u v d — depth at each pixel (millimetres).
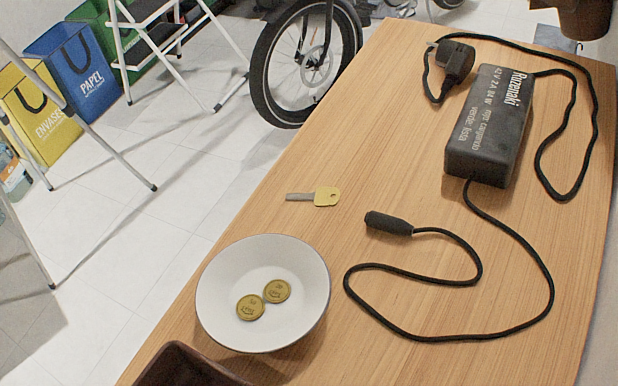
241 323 373
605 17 629
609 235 370
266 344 346
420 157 464
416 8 2269
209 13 1959
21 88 1731
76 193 1824
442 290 367
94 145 2008
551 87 497
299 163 488
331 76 1997
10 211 1318
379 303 371
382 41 608
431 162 457
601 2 609
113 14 1687
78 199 1798
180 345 334
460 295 361
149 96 2168
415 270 384
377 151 479
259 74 1491
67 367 1310
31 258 1637
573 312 327
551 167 424
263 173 1695
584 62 517
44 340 1387
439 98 502
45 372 1306
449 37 587
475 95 456
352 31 1702
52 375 1296
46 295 1509
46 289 1527
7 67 1882
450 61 513
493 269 369
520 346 321
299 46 1661
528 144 448
